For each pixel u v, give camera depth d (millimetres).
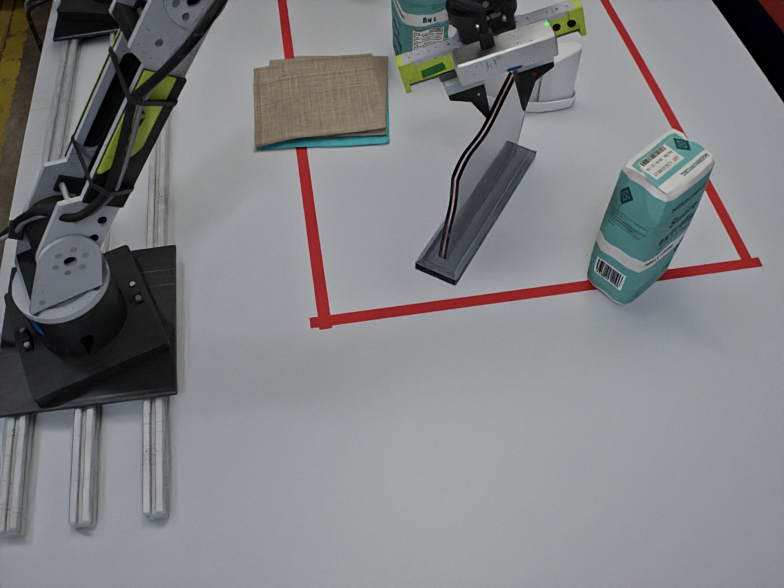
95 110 636
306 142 969
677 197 690
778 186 932
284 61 1064
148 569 672
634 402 764
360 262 867
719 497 706
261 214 909
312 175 944
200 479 722
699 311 826
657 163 703
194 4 551
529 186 932
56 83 1024
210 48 1092
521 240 884
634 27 1116
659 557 675
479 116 1003
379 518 700
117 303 752
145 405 744
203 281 854
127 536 689
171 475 724
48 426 753
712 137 982
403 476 723
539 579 666
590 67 1061
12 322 775
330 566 674
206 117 1007
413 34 973
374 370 788
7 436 724
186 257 873
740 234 888
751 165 953
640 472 722
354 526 695
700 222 898
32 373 740
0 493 690
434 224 898
